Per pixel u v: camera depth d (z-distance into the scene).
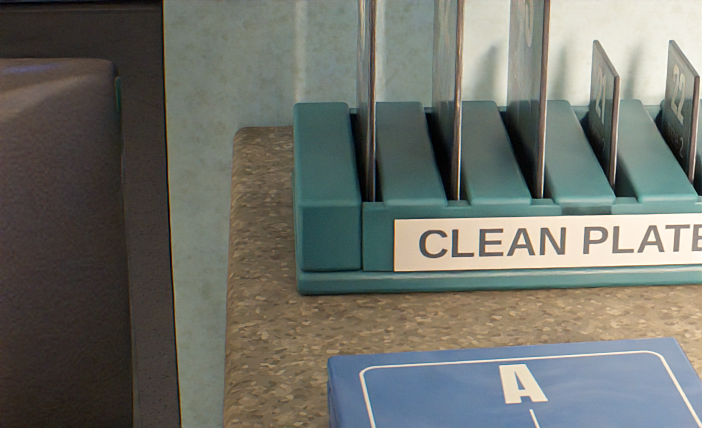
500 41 0.526
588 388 0.340
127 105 3.146
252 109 0.516
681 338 0.405
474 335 0.398
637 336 0.404
